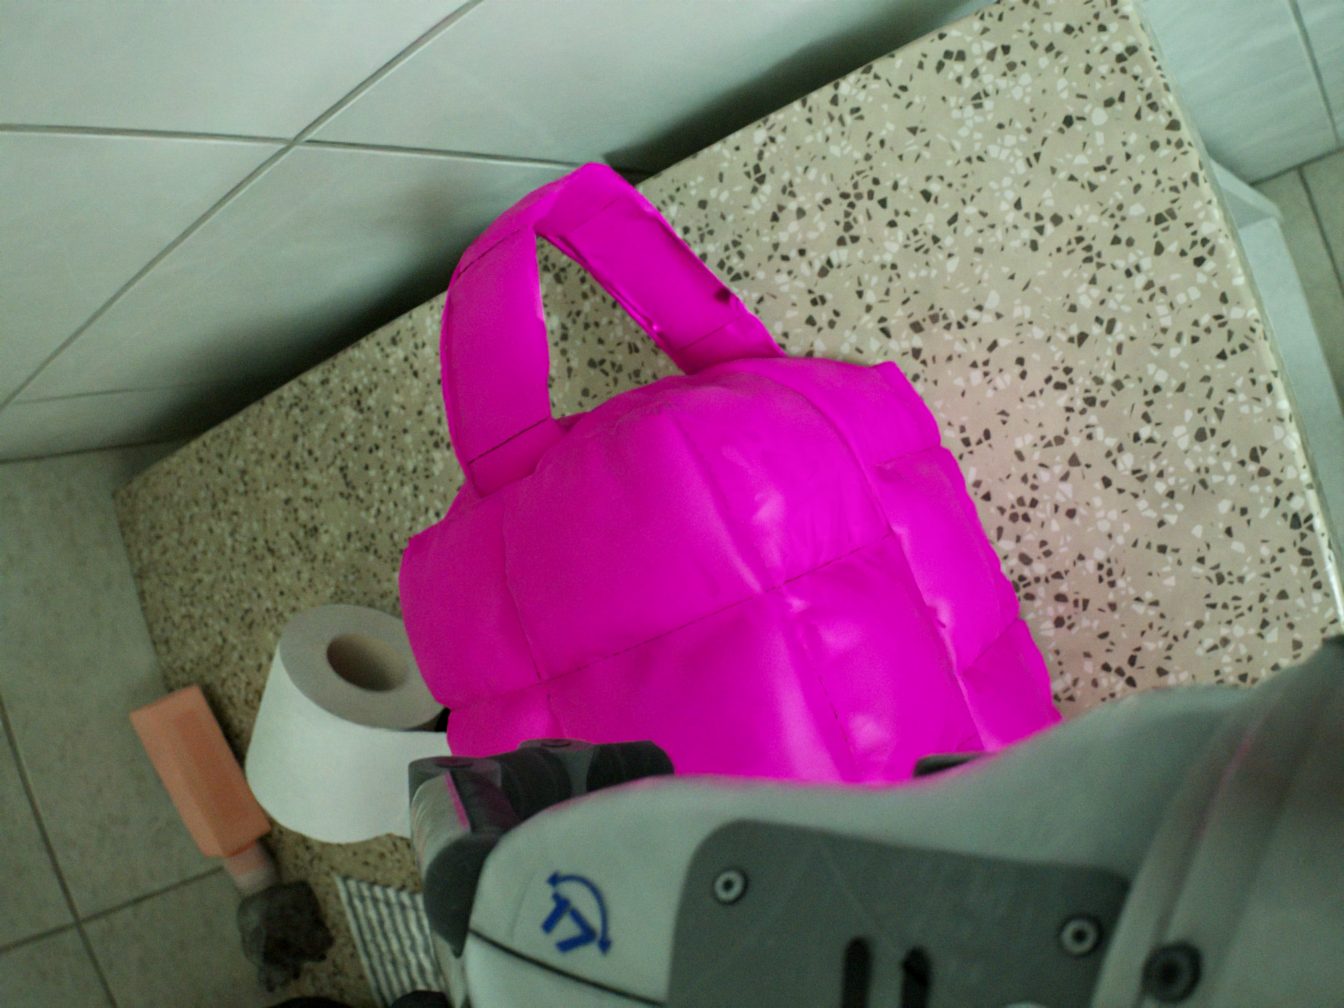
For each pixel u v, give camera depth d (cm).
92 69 22.6
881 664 21.9
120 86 23.9
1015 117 29.6
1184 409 27.8
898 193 31.7
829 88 32.6
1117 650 29.2
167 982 50.3
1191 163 27.1
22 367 40.6
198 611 54.1
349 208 37.5
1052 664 30.2
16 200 27.1
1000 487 30.8
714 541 21.0
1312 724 6.3
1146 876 6.5
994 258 30.3
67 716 52.1
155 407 54.9
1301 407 94.4
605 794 11.1
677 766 20.9
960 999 7.7
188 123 27.1
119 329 40.9
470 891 11.2
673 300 32.5
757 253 34.4
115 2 20.5
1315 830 5.3
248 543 50.7
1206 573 27.7
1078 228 29.0
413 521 43.9
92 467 58.4
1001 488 30.7
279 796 40.2
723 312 32.5
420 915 46.0
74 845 49.6
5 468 53.9
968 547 27.0
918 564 25.5
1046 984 7.5
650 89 36.1
